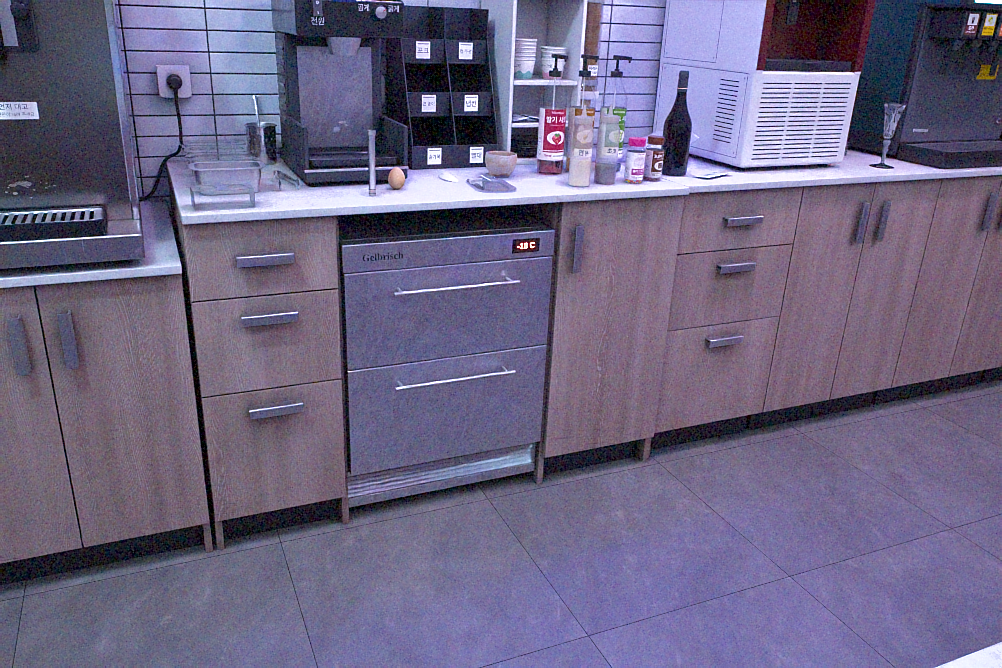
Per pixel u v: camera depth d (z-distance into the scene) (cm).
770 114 245.0
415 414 217.4
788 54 260.0
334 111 220.5
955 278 289.1
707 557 215.3
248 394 195.8
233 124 234.2
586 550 216.1
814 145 256.2
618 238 222.5
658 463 259.9
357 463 215.7
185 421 192.0
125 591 194.3
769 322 260.0
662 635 187.4
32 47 159.3
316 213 184.5
